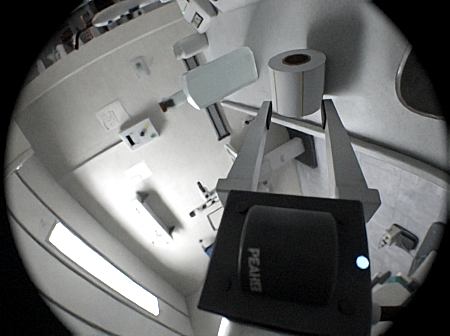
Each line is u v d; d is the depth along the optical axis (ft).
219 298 0.257
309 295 0.216
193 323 7.455
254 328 0.224
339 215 0.288
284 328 0.219
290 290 0.222
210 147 6.068
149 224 5.919
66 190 4.975
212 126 5.815
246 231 0.251
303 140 6.107
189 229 7.087
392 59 0.453
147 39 4.310
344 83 0.651
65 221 4.336
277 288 0.227
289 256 0.223
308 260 0.216
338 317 0.211
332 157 0.433
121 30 3.837
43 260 3.119
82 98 4.298
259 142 0.519
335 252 0.211
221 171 6.574
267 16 0.792
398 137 0.564
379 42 0.459
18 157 1.280
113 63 4.256
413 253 4.092
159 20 4.026
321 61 0.612
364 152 0.685
